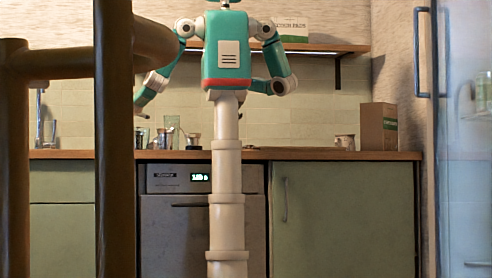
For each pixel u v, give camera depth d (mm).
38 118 5382
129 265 2586
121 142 2591
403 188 5205
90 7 5571
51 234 4872
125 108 2601
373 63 5818
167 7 5648
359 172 5167
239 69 4813
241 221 4797
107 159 2586
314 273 5096
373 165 5183
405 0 5429
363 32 5848
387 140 5257
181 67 5636
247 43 4829
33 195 4868
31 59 3215
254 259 5057
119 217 2580
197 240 5011
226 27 4817
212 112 5654
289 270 5073
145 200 4975
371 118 5247
